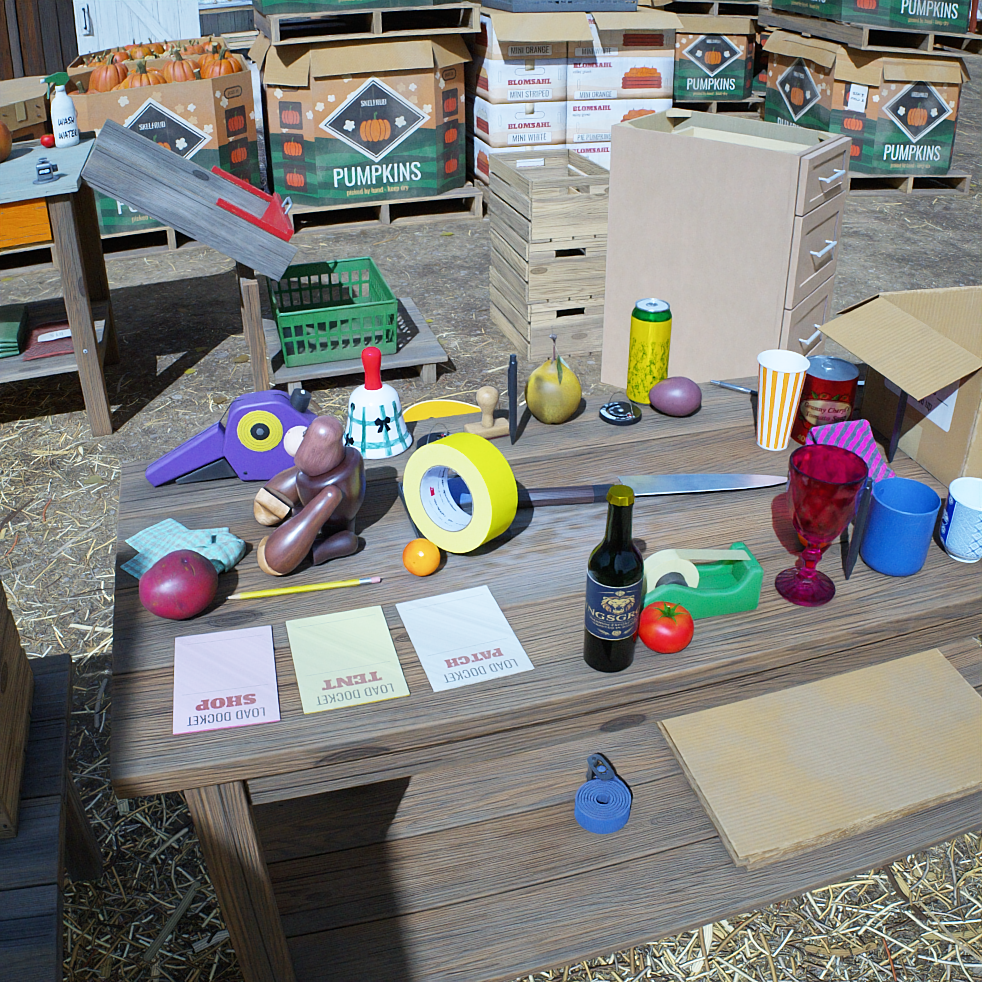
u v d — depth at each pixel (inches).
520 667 39.61
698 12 297.78
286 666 39.89
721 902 53.51
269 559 43.90
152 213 113.61
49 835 47.10
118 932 61.82
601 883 55.07
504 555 46.43
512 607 43.28
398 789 61.58
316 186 189.63
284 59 179.35
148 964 59.79
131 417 127.08
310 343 135.79
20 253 193.76
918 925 61.01
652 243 119.79
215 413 127.45
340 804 60.48
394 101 184.50
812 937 61.04
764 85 323.32
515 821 59.25
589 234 131.70
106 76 191.06
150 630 41.82
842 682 66.88
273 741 36.27
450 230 194.38
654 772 62.43
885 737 62.09
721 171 110.12
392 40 179.26
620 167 117.61
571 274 133.98
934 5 201.45
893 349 49.85
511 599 43.59
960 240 195.46
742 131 122.83
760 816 57.07
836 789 58.50
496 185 138.89
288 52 178.68
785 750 61.64
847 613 42.17
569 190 145.17
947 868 64.91
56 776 50.64
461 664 39.81
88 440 121.90
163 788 35.22
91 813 70.86
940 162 223.10
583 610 42.83
